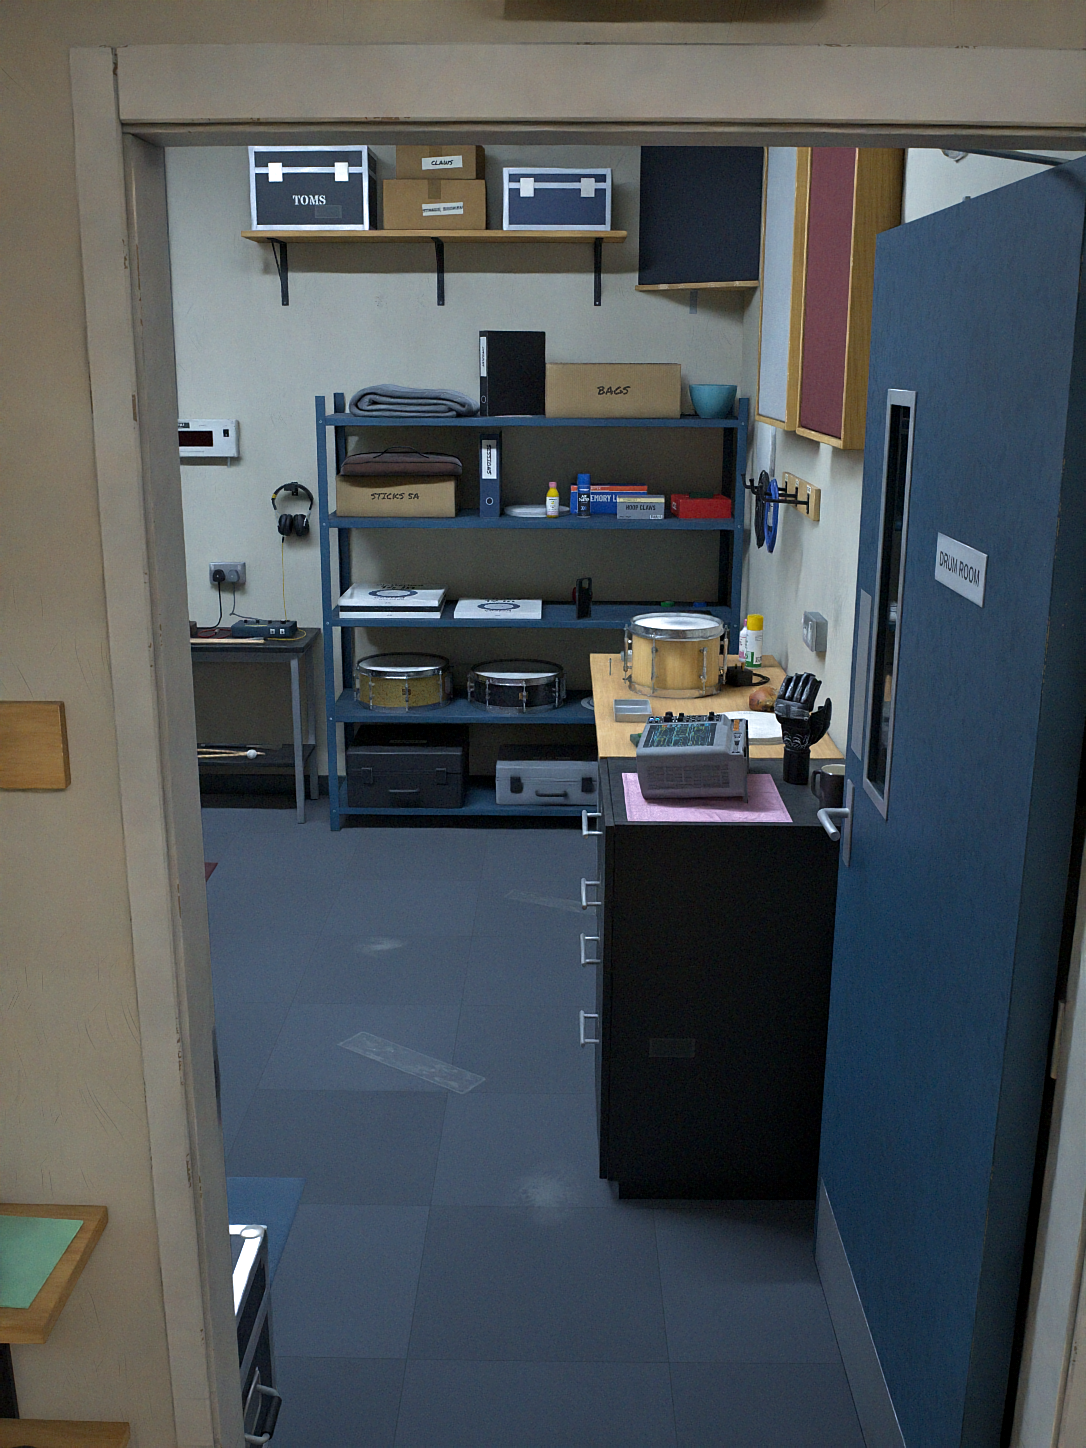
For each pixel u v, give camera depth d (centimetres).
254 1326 215.0
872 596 242.5
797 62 123.9
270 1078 364.9
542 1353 263.8
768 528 415.6
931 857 202.6
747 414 510.6
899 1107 219.7
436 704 551.9
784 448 445.4
